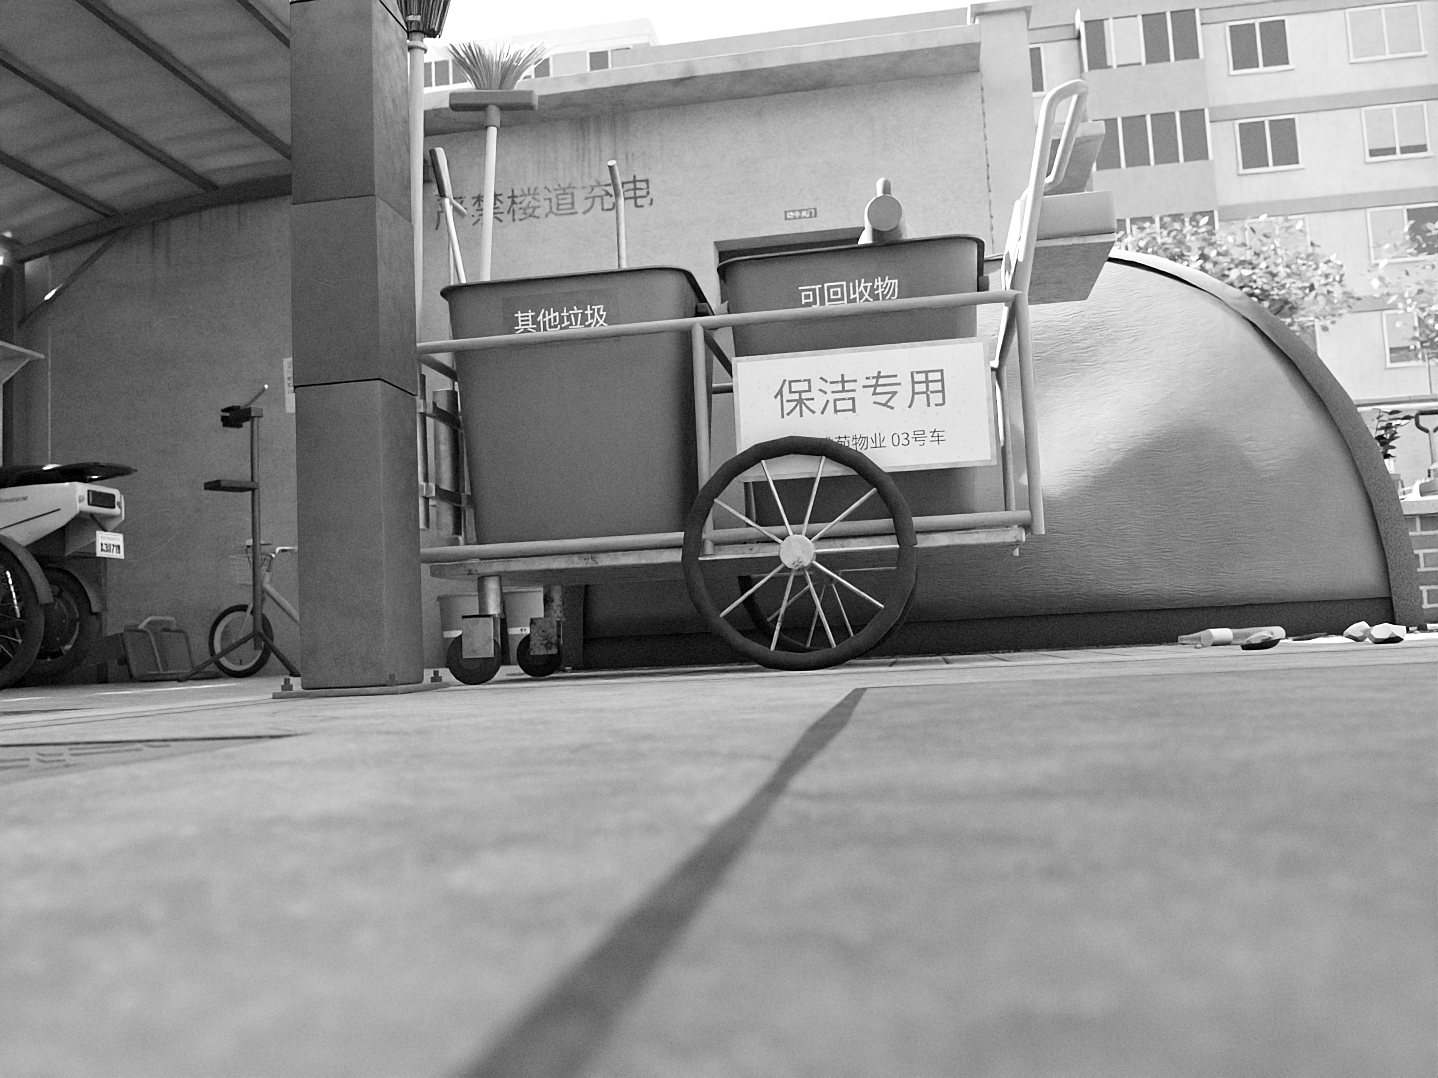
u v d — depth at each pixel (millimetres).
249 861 336
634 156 6164
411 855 334
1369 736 512
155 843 379
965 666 1888
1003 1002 172
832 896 249
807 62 5746
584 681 2041
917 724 715
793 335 2211
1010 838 308
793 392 2129
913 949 204
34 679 6498
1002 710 802
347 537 1944
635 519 2255
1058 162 2488
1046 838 305
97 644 5967
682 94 6018
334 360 1971
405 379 2055
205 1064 165
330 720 1137
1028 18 5983
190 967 219
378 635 1924
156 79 5310
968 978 185
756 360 2145
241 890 293
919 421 2090
